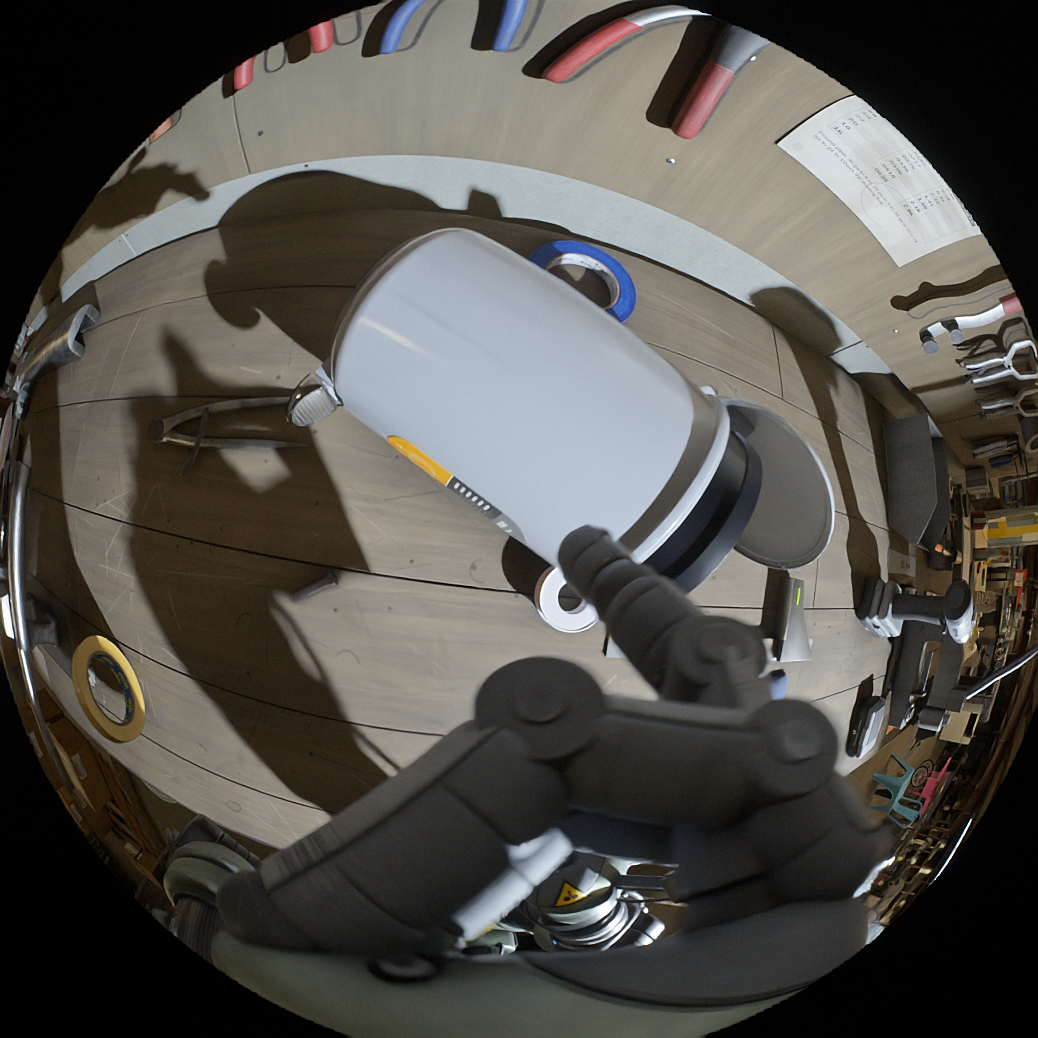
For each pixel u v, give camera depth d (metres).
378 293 0.177
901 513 0.462
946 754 3.099
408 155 0.259
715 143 0.175
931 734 0.455
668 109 0.151
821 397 0.455
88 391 0.222
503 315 0.183
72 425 0.212
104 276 0.211
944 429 0.443
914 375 0.362
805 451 0.228
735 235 0.293
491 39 0.084
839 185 0.143
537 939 0.209
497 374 0.187
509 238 0.359
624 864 0.183
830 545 0.439
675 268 0.419
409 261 0.176
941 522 0.428
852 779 1.712
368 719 0.306
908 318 0.259
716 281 0.420
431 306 0.179
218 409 0.279
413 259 0.176
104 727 0.140
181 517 0.273
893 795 1.466
